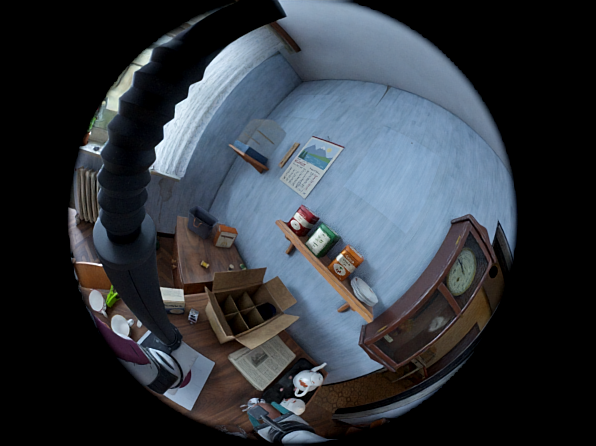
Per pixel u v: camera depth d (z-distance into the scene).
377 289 0.407
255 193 0.911
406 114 0.376
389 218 0.435
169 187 0.880
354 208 0.527
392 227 0.423
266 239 0.776
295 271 0.633
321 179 0.639
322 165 0.643
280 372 0.284
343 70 0.533
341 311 0.465
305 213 0.520
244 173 1.058
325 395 0.393
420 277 0.301
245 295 0.497
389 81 0.371
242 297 0.507
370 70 0.382
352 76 0.553
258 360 0.307
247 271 0.475
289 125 0.862
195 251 0.601
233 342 0.344
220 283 0.379
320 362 0.420
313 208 0.639
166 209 0.964
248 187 0.977
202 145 0.897
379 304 0.383
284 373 0.294
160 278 0.708
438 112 0.220
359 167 0.535
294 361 0.381
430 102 0.237
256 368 0.264
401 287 0.349
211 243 0.751
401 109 0.391
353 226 0.518
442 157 0.274
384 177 0.463
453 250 0.180
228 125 0.933
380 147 0.479
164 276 0.762
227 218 1.087
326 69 0.611
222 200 1.214
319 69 0.647
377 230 0.458
